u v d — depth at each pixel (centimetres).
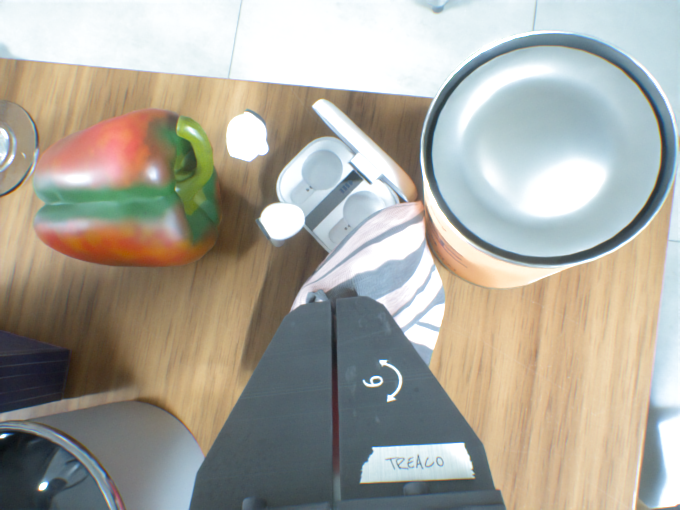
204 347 29.0
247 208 29.5
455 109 17.0
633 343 25.2
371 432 13.2
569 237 15.9
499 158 16.6
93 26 119.7
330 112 23.1
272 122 29.8
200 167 24.0
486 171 16.6
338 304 17.1
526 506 25.3
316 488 12.2
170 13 116.6
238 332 28.7
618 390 25.1
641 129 15.9
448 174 16.8
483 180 16.6
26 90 32.9
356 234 20.5
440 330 26.9
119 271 30.4
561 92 16.5
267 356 15.8
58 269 31.1
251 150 21.9
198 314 29.3
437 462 12.2
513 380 26.0
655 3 98.6
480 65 17.5
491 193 16.6
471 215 16.5
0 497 25.8
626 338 25.3
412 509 10.9
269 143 29.7
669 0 98.2
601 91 16.3
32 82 32.9
